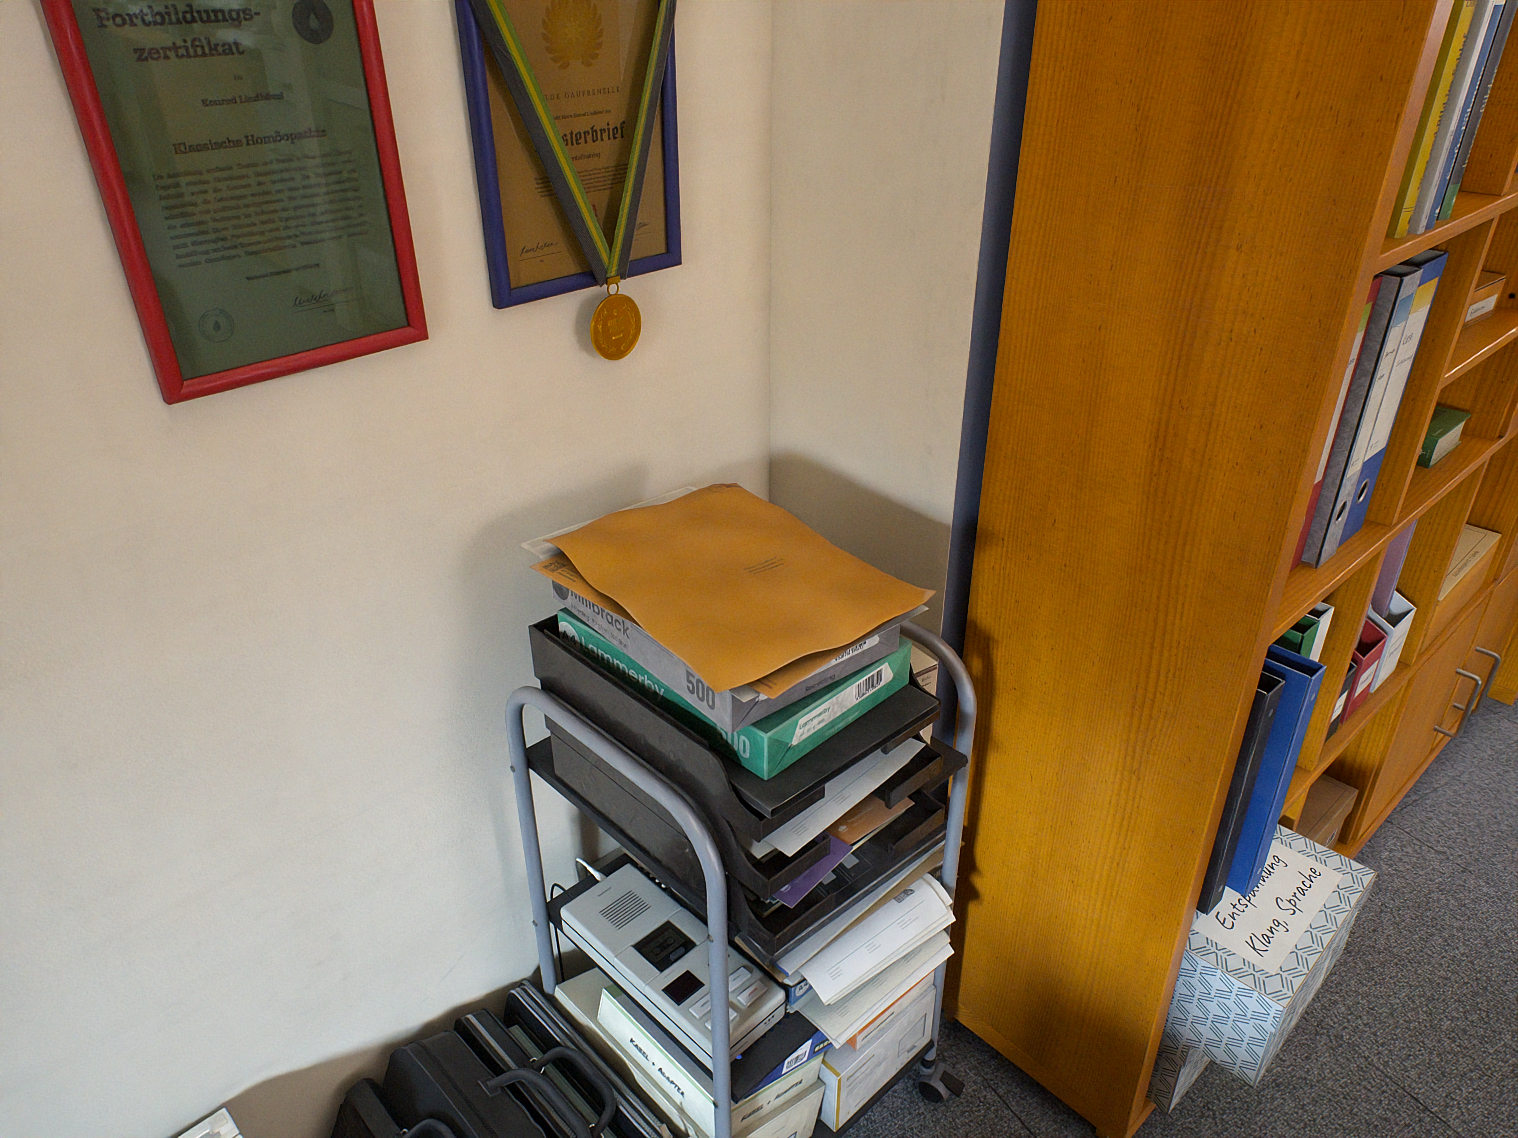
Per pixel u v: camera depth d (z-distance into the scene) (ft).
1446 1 2.634
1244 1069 4.396
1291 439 3.188
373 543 3.590
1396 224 3.185
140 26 2.620
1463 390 5.009
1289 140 2.920
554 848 4.749
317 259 3.107
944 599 4.336
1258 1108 5.136
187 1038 3.797
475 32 3.140
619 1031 4.485
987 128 3.470
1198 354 3.300
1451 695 6.748
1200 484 3.442
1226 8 2.920
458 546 3.827
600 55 3.482
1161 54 3.079
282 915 3.882
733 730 3.133
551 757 4.154
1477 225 3.749
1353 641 4.561
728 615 3.210
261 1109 4.143
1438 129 3.116
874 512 4.443
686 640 3.113
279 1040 4.081
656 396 4.211
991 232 3.662
